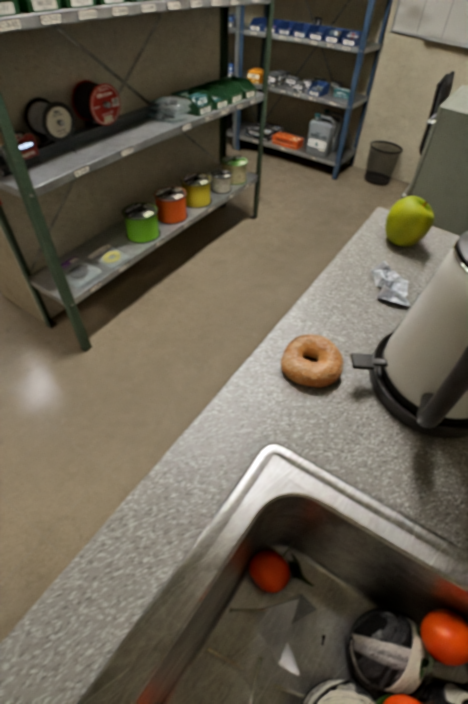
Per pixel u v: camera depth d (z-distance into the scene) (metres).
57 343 1.733
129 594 0.342
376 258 0.721
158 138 1.478
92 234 1.795
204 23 1.724
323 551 0.482
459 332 0.379
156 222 1.760
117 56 1.443
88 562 0.359
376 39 2.524
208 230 2.409
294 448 0.453
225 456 0.442
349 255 0.722
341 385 0.517
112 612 0.331
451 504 0.411
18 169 1.061
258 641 0.453
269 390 0.507
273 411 0.486
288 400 0.498
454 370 0.337
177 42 1.652
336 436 0.465
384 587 0.448
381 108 2.810
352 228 2.511
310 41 2.433
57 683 0.293
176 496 0.408
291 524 0.476
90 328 1.805
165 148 1.930
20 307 1.883
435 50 2.379
